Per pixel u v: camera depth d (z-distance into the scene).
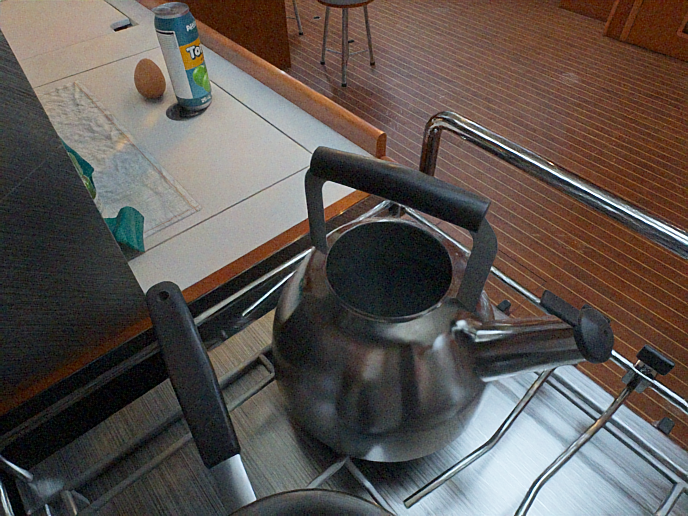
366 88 2.495
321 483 0.336
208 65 0.778
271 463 0.384
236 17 2.298
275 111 0.676
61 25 0.906
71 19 0.925
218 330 0.502
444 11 3.166
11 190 0.296
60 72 0.774
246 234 0.509
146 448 0.394
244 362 0.401
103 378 0.357
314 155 0.275
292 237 0.504
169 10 0.596
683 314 1.489
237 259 0.485
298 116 0.666
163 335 0.319
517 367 0.291
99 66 0.786
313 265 0.326
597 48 2.748
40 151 0.294
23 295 0.342
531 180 1.952
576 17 3.052
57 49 0.835
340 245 0.416
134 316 0.426
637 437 0.379
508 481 0.370
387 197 0.261
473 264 0.274
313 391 0.315
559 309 0.261
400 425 0.305
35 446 0.421
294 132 0.639
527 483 0.369
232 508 0.268
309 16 3.162
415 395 0.297
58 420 0.422
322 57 2.656
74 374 0.403
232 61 0.774
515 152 0.488
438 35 2.915
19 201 0.303
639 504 0.357
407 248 0.427
